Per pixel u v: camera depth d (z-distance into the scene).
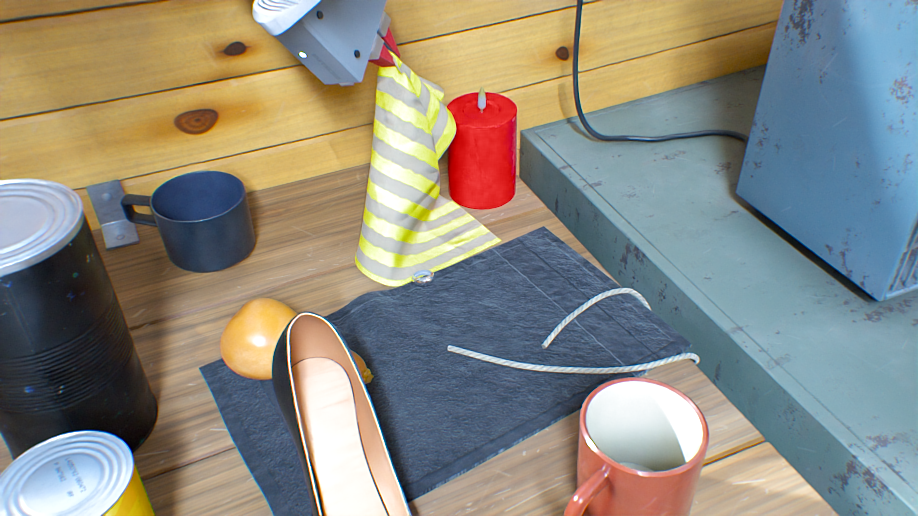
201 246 0.799
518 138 1.062
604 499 0.560
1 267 0.527
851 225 0.771
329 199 0.923
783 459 0.649
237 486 0.639
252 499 0.630
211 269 0.819
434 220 0.888
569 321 0.759
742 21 1.110
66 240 0.552
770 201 0.856
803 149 0.797
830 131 0.762
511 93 1.020
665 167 0.977
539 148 1.016
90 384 0.608
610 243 0.917
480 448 0.654
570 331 0.751
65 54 0.787
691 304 0.807
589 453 0.550
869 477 0.659
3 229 0.558
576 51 0.937
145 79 0.827
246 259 0.845
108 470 0.530
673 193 0.937
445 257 0.840
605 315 0.766
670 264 0.842
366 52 0.703
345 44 0.680
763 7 1.112
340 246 0.859
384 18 0.730
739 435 0.666
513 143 0.874
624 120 1.061
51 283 0.552
